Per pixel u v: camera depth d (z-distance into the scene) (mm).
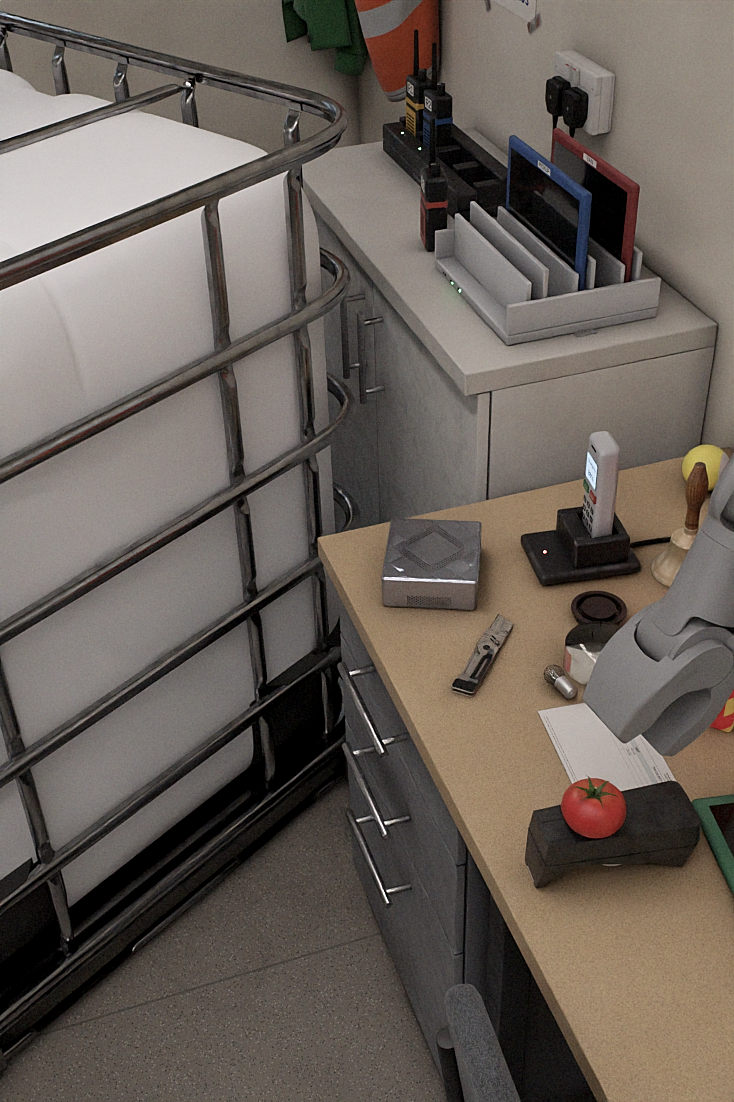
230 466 1763
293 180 1625
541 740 1368
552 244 1792
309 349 1771
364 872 1985
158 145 1710
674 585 1090
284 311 1737
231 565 1868
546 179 1766
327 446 1879
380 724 1649
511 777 1328
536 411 1764
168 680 1864
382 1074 1863
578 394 1769
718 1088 1047
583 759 1342
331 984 1986
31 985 1870
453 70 2503
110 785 1859
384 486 2285
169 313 1583
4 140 1710
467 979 1566
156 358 1595
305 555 1996
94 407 1550
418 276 1939
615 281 1764
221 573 1858
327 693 2164
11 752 1658
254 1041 1915
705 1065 1063
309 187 2259
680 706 1126
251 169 1538
